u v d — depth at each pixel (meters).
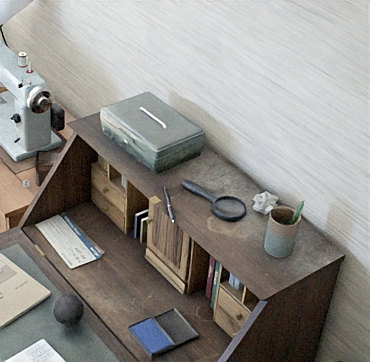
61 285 2.109
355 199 1.794
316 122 1.813
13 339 1.949
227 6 1.927
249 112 1.999
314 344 2.039
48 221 2.304
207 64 2.072
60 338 1.963
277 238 1.795
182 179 2.037
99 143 2.137
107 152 2.107
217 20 1.977
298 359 2.027
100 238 2.268
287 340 1.922
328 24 1.679
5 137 2.574
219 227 1.899
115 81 2.483
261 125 1.978
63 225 2.295
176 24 2.122
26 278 2.103
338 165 1.802
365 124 1.691
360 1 1.585
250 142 2.037
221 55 2.012
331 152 1.807
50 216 2.326
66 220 2.313
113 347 1.954
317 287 1.867
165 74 2.245
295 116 1.865
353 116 1.712
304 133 1.859
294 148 1.906
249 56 1.925
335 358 2.049
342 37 1.659
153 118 2.092
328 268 1.836
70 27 2.602
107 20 2.400
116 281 2.137
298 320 1.899
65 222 2.306
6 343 1.937
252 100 1.973
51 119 2.515
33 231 2.270
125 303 2.075
